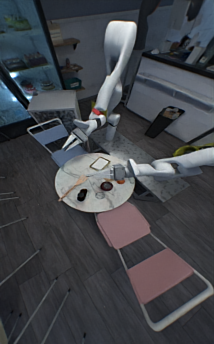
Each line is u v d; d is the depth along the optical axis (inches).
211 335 31.28
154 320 32.83
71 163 28.51
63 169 27.67
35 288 36.70
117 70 14.30
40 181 56.04
